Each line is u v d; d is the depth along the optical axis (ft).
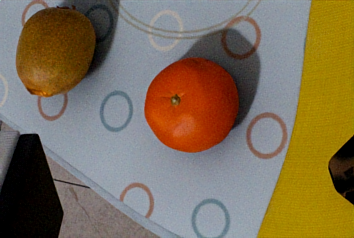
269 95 1.355
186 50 1.444
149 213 1.451
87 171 1.528
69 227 4.963
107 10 1.541
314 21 1.324
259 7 1.380
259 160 1.353
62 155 1.561
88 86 1.546
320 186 1.292
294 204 1.311
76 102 1.557
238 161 1.372
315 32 1.322
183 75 1.309
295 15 1.345
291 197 1.315
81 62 1.461
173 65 1.341
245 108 1.375
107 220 4.828
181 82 1.306
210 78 1.301
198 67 1.315
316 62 1.316
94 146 1.525
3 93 1.652
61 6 1.598
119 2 1.528
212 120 1.295
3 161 0.230
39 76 1.442
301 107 1.321
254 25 1.382
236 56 1.393
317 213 1.291
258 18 1.379
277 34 1.358
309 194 1.300
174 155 1.436
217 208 1.384
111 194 1.500
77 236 4.927
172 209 1.428
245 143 1.369
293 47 1.342
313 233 1.290
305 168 1.308
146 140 1.469
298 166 1.314
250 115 1.369
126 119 1.495
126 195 1.479
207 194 1.396
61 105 1.574
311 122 1.310
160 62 1.470
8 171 0.228
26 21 1.506
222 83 1.305
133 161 1.478
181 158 1.428
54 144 1.574
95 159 1.521
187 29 1.448
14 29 1.654
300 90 1.325
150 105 1.332
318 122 1.304
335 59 1.300
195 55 1.434
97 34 1.547
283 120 1.338
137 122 1.482
